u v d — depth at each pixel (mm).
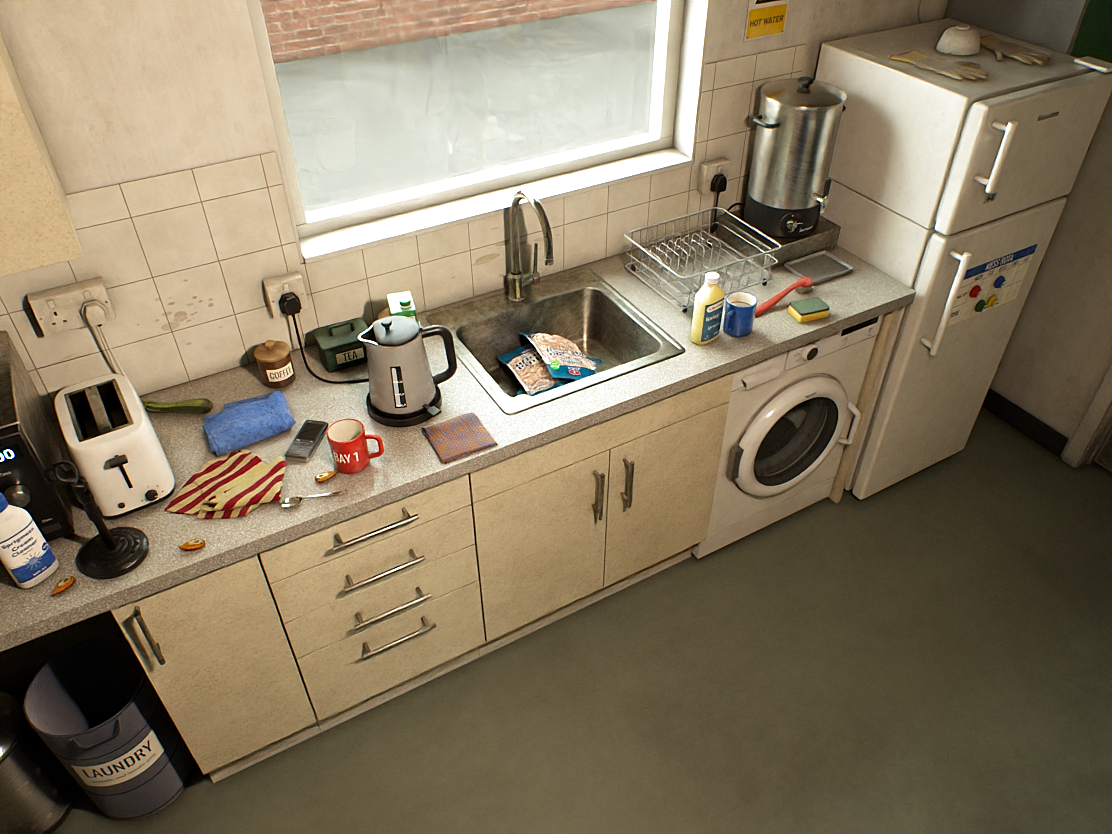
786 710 2437
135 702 1985
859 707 2444
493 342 2403
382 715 2425
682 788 2261
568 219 2444
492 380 2129
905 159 2372
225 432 1926
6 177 1407
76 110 1672
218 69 1760
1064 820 2192
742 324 2246
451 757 2328
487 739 2369
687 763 2315
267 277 2076
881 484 3029
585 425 2046
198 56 1728
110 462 1663
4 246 1464
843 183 2600
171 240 1907
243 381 2130
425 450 1933
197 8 1678
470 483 2021
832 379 2591
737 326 2252
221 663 1936
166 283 1957
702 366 2177
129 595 1643
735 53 2412
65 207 1558
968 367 2854
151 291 1950
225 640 1901
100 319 1862
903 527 2979
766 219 2524
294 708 2163
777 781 2275
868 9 2571
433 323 2322
